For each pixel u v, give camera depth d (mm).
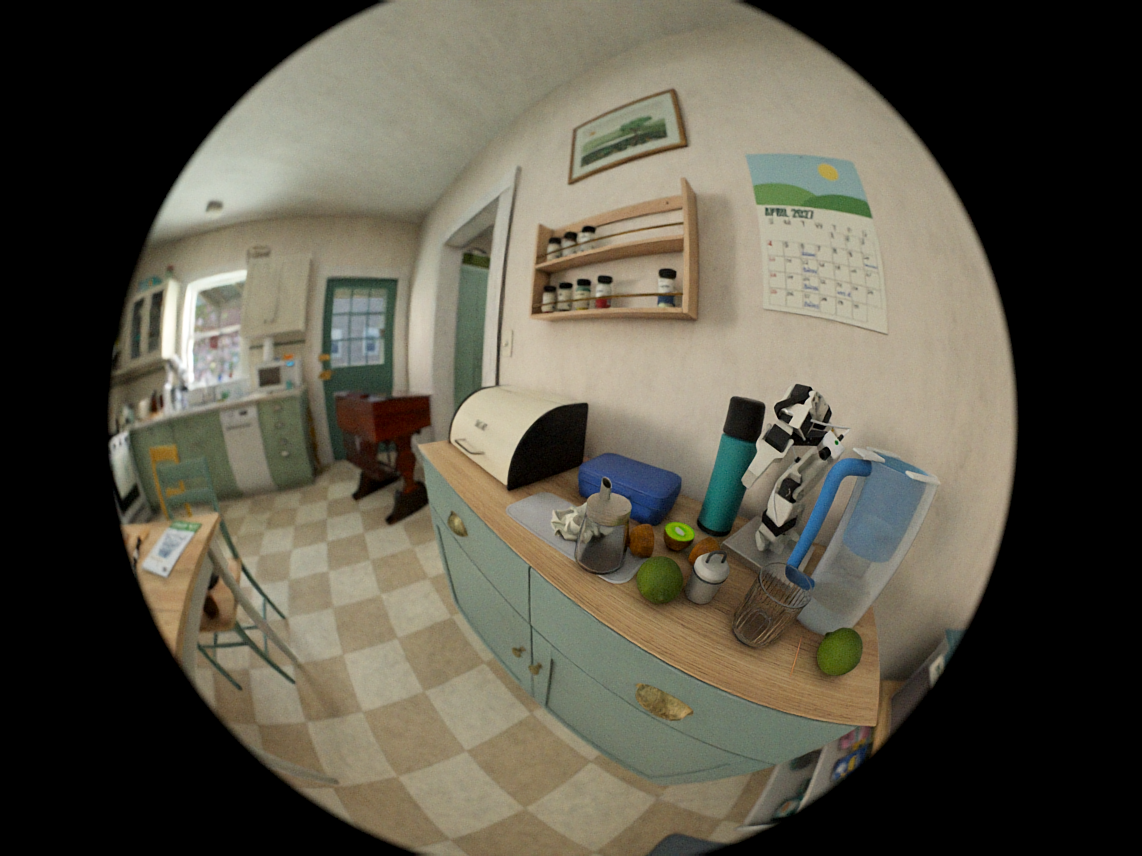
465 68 367
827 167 159
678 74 253
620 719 272
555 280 824
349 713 283
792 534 334
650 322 611
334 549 1102
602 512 318
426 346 1958
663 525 460
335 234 1547
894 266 142
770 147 240
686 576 325
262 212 701
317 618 622
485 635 719
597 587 313
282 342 1494
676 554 377
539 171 792
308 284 1498
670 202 480
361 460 1469
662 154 448
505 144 937
